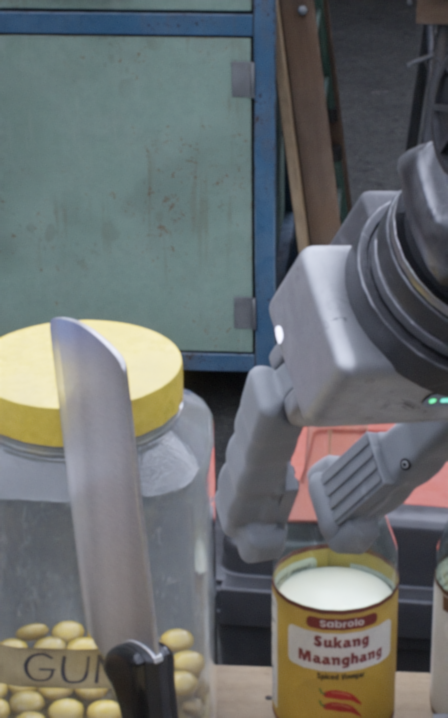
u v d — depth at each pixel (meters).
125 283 2.843
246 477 0.650
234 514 0.671
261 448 0.633
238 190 2.767
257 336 2.859
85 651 0.904
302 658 0.957
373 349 0.581
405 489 0.690
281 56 2.708
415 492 1.716
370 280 0.582
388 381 0.584
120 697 0.832
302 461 1.778
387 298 0.576
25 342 0.929
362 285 0.580
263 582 1.705
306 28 2.725
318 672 0.956
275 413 0.616
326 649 0.950
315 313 0.588
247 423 0.632
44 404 0.869
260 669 1.062
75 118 2.741
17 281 2.856
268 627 1.708
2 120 2.751
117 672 0.829
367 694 0.965
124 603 0.829
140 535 0.794
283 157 3.323
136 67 2.702
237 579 1.710
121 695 0.830
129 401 0.777
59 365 0.844
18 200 2.801
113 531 0.823
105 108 2.731
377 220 0.597
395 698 1.036
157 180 2.771
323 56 3.017
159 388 0.884
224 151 2.744
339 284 0.590
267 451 0.636
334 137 3.093
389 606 0.954
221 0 2.652
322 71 2.763
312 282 0.591
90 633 0.882
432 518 1.676
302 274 0.595
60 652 0.904
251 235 2.795
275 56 2.681
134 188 2.779
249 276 2.822
